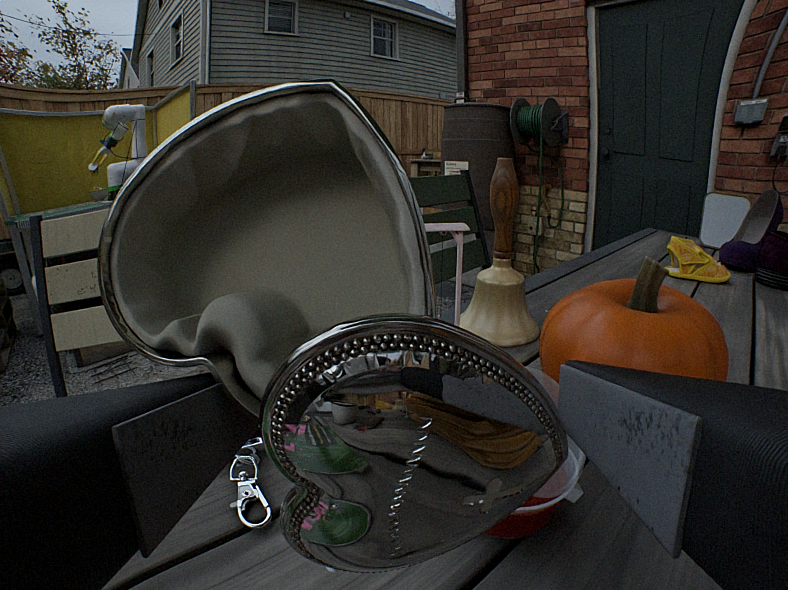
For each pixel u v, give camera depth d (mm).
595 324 213
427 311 76
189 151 83
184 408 65
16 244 1930
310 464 74
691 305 214
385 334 70
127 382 1706
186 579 144
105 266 82
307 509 83
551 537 168
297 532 86
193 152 84
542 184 2931
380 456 72
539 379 311
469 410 73
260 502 196
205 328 81
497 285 367
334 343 69
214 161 92
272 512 191
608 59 2333
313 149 102
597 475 205
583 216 2758
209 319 80
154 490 52
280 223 104
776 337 353
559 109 2559
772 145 1754
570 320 227
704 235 820
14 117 2470
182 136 80
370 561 88
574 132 2628
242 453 225
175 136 79
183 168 84
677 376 64
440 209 3907
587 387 79
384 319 70
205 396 73
